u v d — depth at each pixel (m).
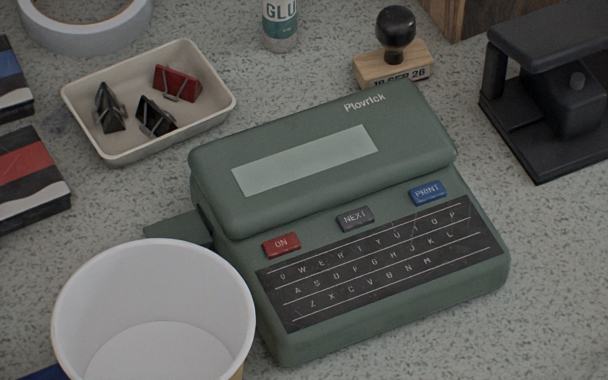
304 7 1.224
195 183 1.077
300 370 1.034
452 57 1.195
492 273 1.044
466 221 1.055
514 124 1.136
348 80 1.181
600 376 1.033
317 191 1.046
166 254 0.999
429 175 1.078
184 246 0.991
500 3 1.193
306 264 1.033
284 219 1.041
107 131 1.141
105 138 1.141
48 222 1.102
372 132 1.076
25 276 1.075
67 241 1.092
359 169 1.057
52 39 1.183
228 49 1.198
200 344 1.033
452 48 1.201
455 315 1.060
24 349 1.041
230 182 1.049
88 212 1.107
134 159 1.125
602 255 1.090
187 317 1.038
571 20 1.104
